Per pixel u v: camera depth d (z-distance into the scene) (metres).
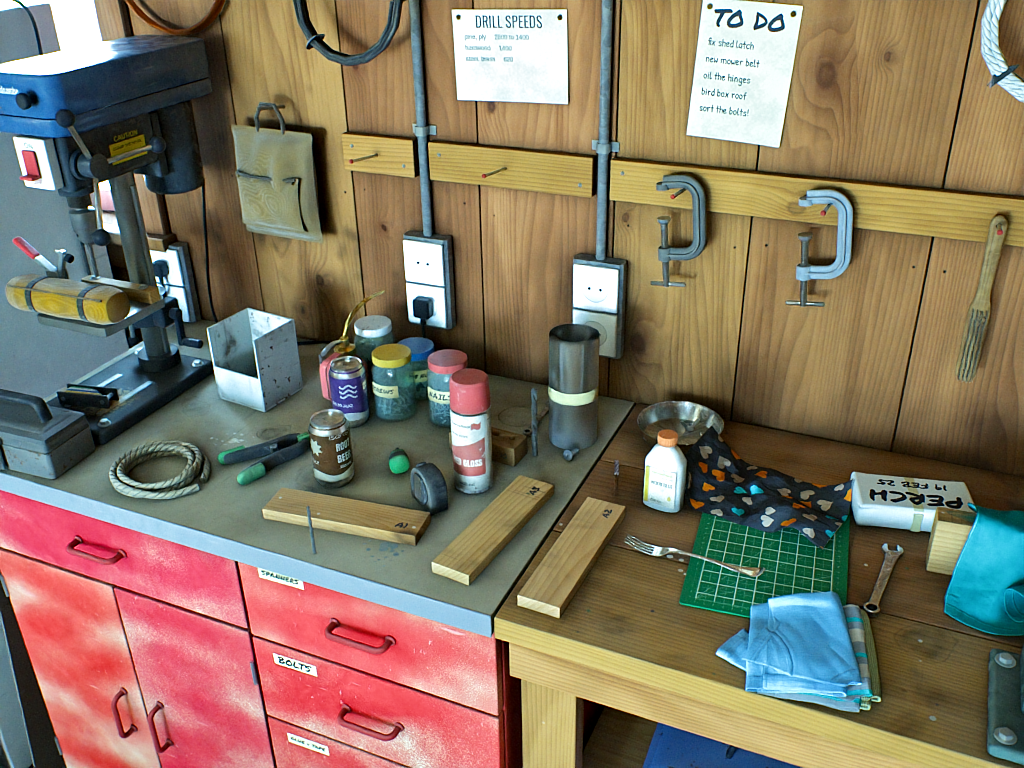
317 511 1.530
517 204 1.780
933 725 1.156
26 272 1.990
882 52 1.423
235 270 2.137
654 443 1.672
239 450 1.688
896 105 1.447
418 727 1.552
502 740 1.501
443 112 1.759
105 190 2.282
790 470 1.640
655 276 1.730
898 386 1.635
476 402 1.518
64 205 2.047
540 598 1.340
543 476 1.639
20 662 2.035
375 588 1.408
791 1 1.443
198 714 1.809
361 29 1.753
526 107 1.689
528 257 1.819
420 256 1.870
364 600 1.469
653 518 1.529
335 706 1.620
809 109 1.499
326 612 1.519
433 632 1.437
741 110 1.539
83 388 1.834
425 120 1.767
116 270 2.291
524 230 1.798
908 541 1.465
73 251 2.090
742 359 1.731
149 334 1.924
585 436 1.703
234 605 1.611
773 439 1.728
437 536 1.499
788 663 1.211
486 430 1.553
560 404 1.676
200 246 2.148
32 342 2.035
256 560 1.493
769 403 1.747
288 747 1.733
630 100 1.609
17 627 1.995
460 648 1.428
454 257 1.887
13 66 1.595
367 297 1.858
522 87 1.672
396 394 1.778
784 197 1.553
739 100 1.534
